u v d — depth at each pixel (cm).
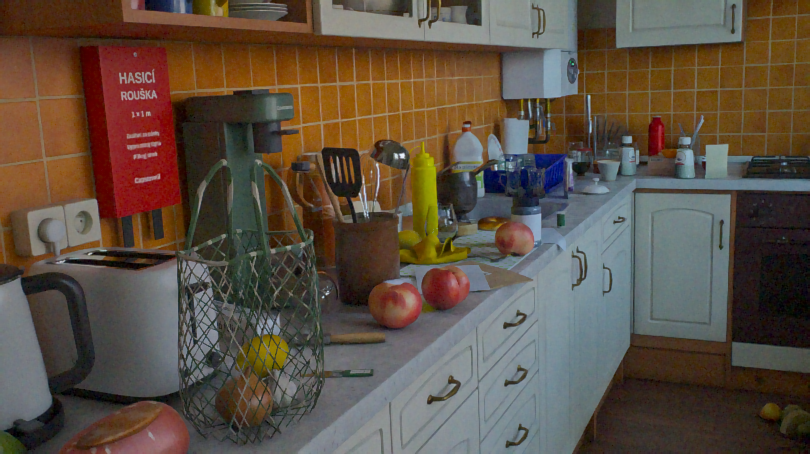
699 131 365.5
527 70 342.6
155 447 91.7
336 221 157.9
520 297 187.5
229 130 156.3
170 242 161.7
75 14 113.4
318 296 107.9
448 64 293.2
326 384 118.1
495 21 246.3
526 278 173.2
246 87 182.8
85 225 138.6
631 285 333.8
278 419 106.5
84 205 136.3
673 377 334.3
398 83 255.4
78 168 139.6
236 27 132.8
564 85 348.1
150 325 110.2
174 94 161.0
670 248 324.5
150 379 111.3
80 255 123.4
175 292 112.8
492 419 171.5
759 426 291.4
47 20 115.8
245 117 152.4
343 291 159.9
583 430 257.9
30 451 100.1
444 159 293.2
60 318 115.3
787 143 351.3
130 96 143.8
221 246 160.7
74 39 137.7
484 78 329.6
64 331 115.3
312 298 106.4
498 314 172.5
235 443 99.8
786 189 300.8
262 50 187.8
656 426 294.9
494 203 281.3
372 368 123.8
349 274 157.6
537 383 204.0
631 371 341.3
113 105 140.2
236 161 158.7
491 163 265.0
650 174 332.1
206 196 159.9
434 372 141.7
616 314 305.2
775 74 348.3
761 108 353.0
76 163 139.1
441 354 137.9
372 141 240.6
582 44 380.1
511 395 183.6
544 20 286.8
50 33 125.5
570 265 232.3
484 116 331.4
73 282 105.7
